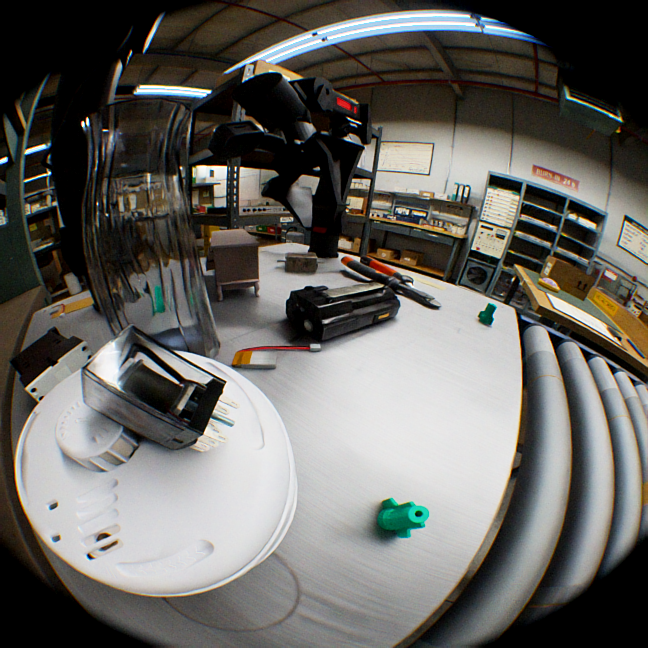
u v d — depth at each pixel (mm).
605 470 65
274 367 170
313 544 66
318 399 148
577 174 1137
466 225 2633
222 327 214
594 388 154
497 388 163
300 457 110
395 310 243
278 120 171
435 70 987
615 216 1033
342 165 189
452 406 146
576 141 797
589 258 1423
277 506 54
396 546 64
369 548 64
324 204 393
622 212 909
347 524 77
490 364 192
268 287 308
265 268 383
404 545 64
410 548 62
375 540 68
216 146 158
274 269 380
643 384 145
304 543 67
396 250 3280
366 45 730
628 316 413
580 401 155
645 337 287
